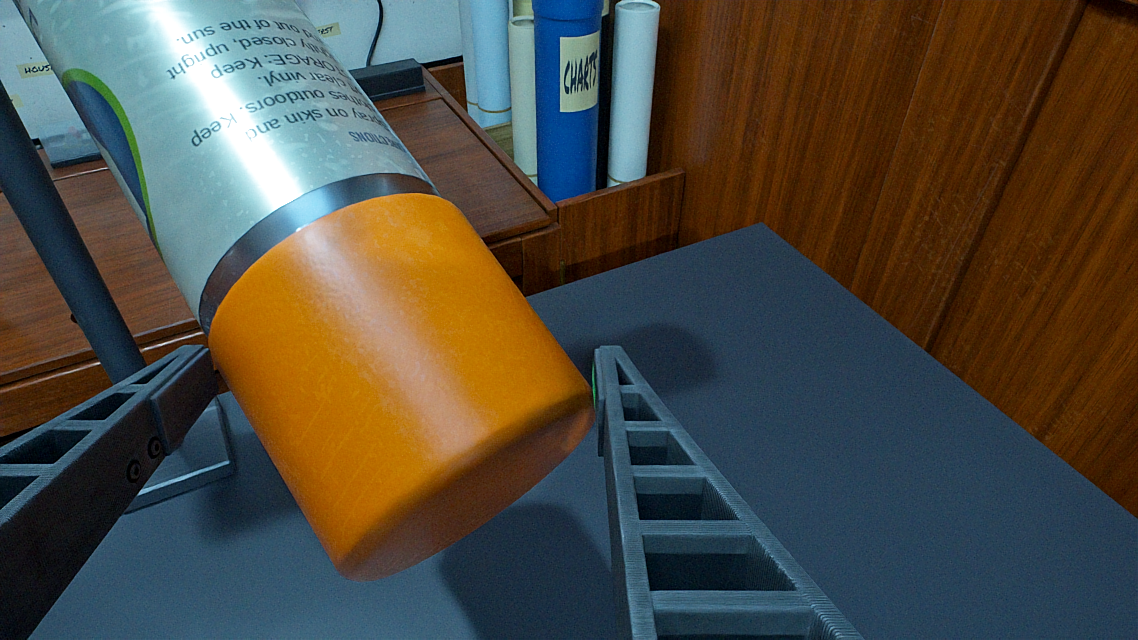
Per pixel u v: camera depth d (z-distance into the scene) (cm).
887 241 66.8
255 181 13.7
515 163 109.8
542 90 91.3
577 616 36.0
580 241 99.5
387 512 11.9
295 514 40.2
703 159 97.1
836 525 39.8
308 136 14.2
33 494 9.5
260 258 13.1
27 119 104.6
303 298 12.8
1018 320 59.0
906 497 41.1
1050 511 40.5
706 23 88.1
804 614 7.8
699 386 47.3
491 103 115.9
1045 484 41.8
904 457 43.2
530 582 37.3
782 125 82.0
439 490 11.9
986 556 38.4
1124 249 50.3
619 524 9.1
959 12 54.2
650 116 99.2
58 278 33.4
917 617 36.0
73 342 75.5
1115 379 53.6
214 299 13.9
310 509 13.0
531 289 98.1
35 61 101.0
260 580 37.3
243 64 14.7
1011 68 52.1
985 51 53.4
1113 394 54.1
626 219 101.1
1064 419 58.1
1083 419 56.7
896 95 67.7
